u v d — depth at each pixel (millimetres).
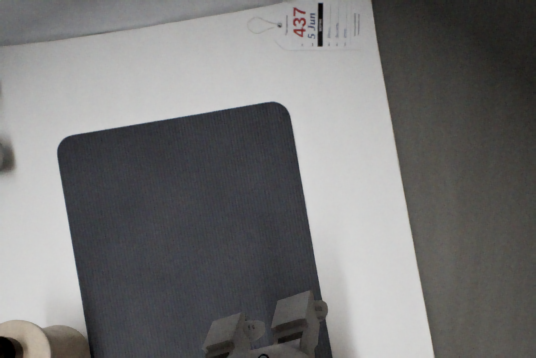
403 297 600
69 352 538
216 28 611
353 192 604
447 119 1524
